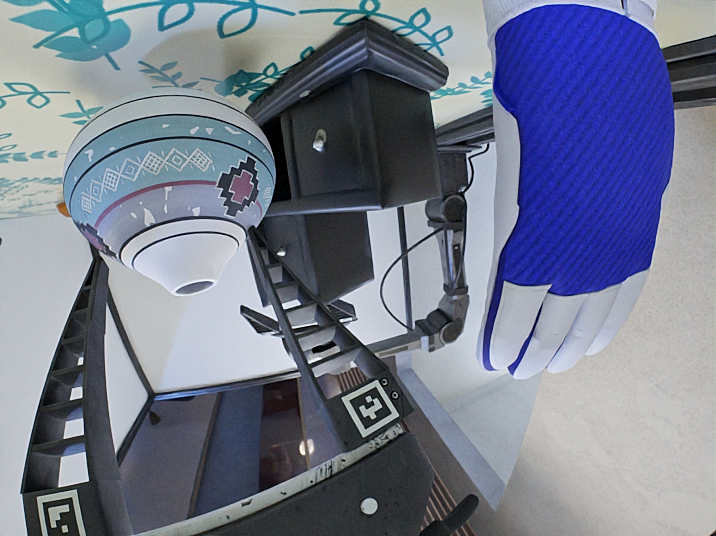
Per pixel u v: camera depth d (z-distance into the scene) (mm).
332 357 108
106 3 55
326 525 58
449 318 585
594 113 64
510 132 80
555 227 78
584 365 421
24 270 342
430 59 163
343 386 2217
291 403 2026
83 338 76
